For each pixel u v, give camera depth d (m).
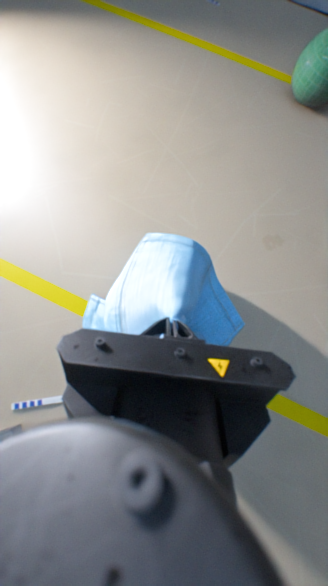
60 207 0.328
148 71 0.401
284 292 0.315
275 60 0.426
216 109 0.388
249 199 0.348
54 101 0.374
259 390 0.110
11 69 0.386
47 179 0.338
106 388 0.114
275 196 0.352
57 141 0.355
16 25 0.413
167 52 0.416
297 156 0.373
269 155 0.371
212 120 0.382
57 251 0.312
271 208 0.347
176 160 0.358
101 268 0.310
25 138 0.353
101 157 0.352
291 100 0.403
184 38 0.427
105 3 0.440
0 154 0.344
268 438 0.270
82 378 0.111
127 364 0.091
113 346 0.097
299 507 0.255
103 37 0.417
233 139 0.375
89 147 0.356
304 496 0.258
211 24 0.441
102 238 0.320
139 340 0.102
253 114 0.390
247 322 0.303
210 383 0.108
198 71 0.408
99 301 0.276
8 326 0.285
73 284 0.302
